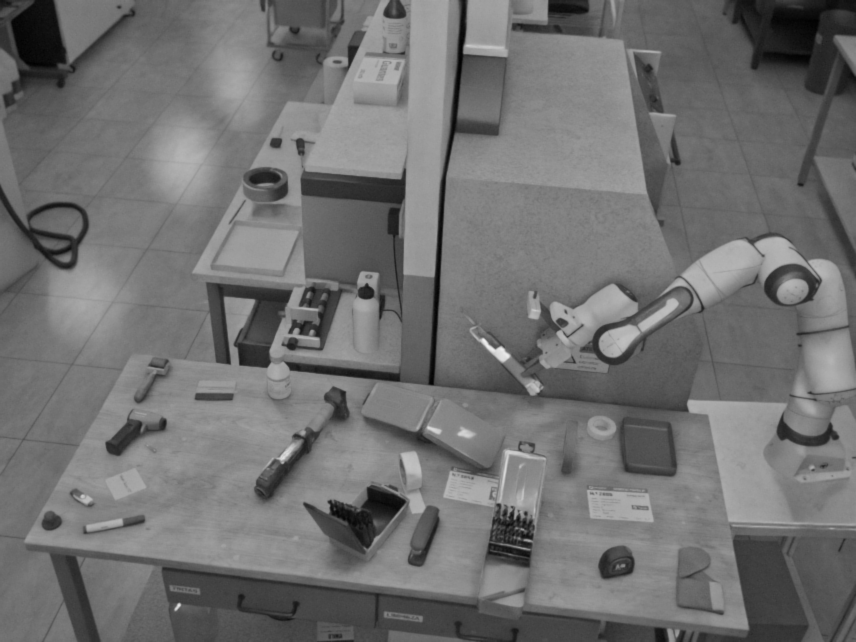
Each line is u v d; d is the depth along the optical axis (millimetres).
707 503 2240
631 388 2525
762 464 2503
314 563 2062
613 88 2656
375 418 2355
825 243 4879
